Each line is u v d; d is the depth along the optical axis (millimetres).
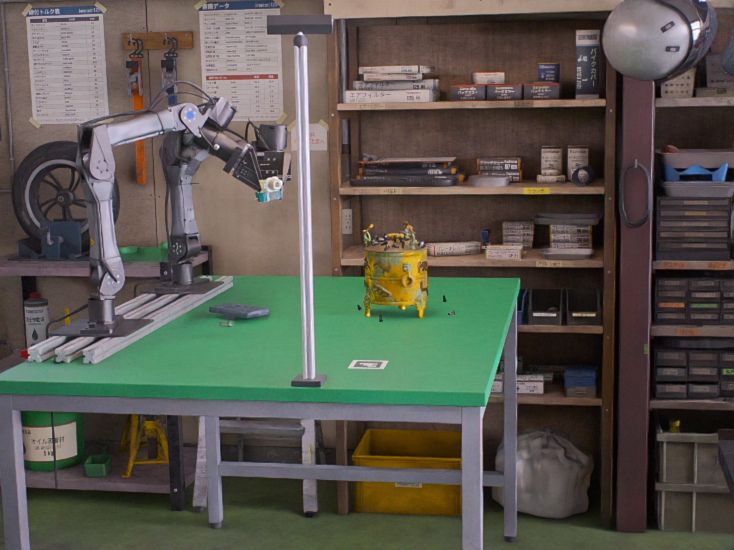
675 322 3719
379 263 2959
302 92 2234
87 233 4183
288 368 2463
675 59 3248
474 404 2242
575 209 4058
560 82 4000
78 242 4175
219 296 3368
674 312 3714
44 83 4333
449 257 3810
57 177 4384
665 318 3722
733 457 3004
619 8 3299
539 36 3989
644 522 3740
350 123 4108
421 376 2373
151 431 4125
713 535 3718
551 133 4032
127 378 2401
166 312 2971
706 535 3719
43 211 4415
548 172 3844
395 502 3955
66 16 4279
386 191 3756
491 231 4121
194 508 4006
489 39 4019
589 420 4165
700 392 3711
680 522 3751
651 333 3684
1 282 4491
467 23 4024
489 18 4020
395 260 2949
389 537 3750
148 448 4141
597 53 3614
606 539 3701
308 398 2297
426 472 3702
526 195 4080
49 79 4328
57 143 4160
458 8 3603
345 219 4189
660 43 3218
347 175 4183
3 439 2434
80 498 4170
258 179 2850
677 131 3958
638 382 3673
